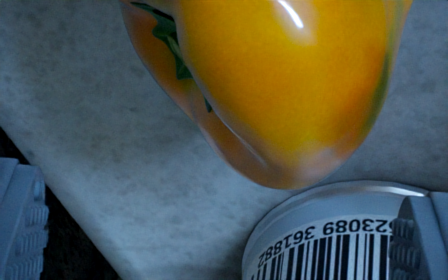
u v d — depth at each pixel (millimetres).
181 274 397
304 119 260
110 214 383
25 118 362
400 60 335
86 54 345
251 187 370
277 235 363
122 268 401
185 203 377
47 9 337
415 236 186
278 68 254
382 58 269
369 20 264
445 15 324
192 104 300
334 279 336
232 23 253
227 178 369
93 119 360
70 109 358
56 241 525
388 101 344
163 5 266
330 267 340
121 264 399
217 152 300
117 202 380
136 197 377
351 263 339
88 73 349
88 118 360
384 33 270
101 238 393
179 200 376
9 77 353
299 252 350
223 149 293
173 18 267
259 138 266
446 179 360
